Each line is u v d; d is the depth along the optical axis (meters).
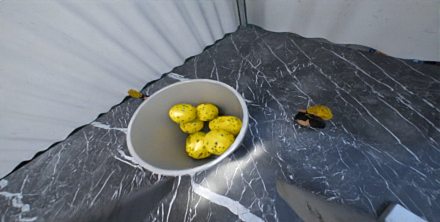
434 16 0.382
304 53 0.625
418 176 0.324
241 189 0.389
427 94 0.417
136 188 0.456
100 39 0.500
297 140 0.427
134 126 0.317
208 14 0.699
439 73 0.444
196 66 0.749
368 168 0.352
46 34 0.413
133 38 0.559
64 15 0.413
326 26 0.600
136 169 0.493
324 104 0.472
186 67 0.765
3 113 0.482
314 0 0.532
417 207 0.298
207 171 0.436
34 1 0.369
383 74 0.484
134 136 0.304
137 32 0.563
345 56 0.564
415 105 0.408
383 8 0.448
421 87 0.432
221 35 0.833
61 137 0.650
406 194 0.312
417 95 0.422
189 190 0.417
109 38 0.513
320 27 0.614
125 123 0.631
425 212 0.292
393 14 0.444
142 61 0.652
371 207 0.313
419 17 0.405
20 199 0.531
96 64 0.540
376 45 0.540
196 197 0.402
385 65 0.502
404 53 0.486
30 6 0.373
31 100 0.500
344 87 0.490
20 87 0.450
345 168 0.363
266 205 0.357
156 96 0.357
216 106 0.487
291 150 0.415
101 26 0.486
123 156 0.535
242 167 0.419
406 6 0.412
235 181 0.403
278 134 0.450
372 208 0.312
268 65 0.633
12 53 0.404
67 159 0.590
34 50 0.424
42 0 0.372
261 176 0.395
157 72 0.744
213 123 0.440
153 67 0.717
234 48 0.763
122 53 0.571
